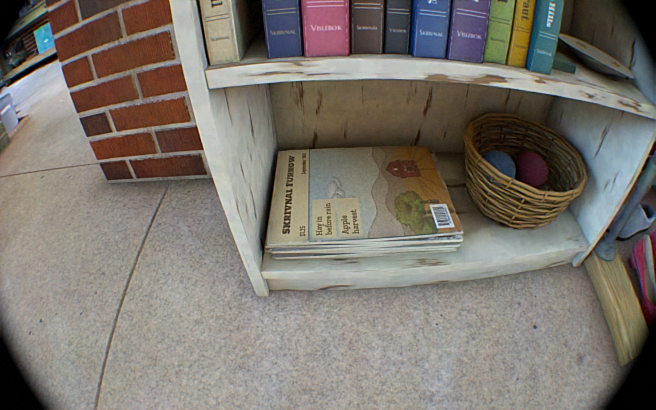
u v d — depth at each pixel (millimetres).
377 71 246
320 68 245
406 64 241
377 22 227
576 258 465
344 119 583
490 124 579
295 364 402
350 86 537
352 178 516
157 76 526
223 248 558
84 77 502
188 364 394
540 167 477
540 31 210
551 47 218
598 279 417
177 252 551
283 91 543
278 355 413
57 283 477
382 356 406
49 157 854
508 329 410
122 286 489
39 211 641
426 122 584
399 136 607
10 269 483
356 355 410
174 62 513
